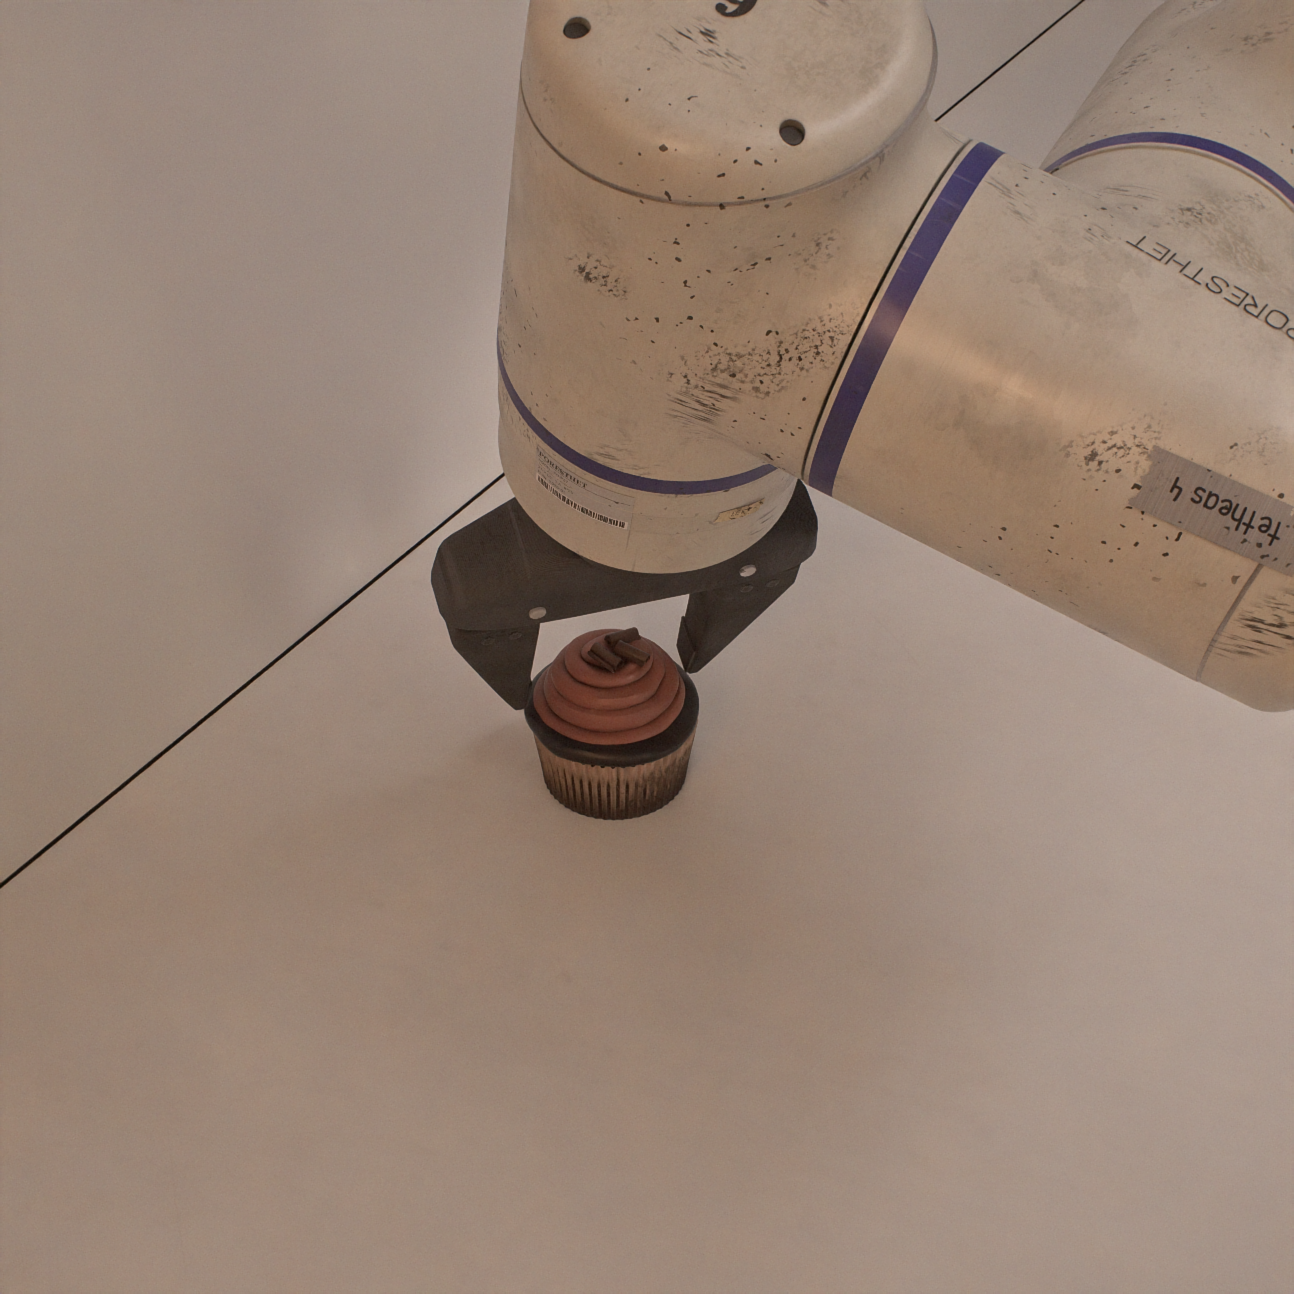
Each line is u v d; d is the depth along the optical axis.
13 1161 0.720
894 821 0.844
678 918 0.805
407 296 0.908
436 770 0.865
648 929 0.801
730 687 0.904
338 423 0.897
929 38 0.552
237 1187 0.713
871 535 0.985
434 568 0.754
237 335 0.824
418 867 0.824
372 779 0.861
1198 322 0.552
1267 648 0.558
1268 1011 0.772
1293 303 0.566
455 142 0.900
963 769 0.867
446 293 0.931
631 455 0.628
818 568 0.966
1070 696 0.901
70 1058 0.754
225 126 0.780
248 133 0.791
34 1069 0.750
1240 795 0.856
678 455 0.625
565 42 0.534
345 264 0.865
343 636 0.929
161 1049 0.757
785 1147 0.726
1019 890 0.817
